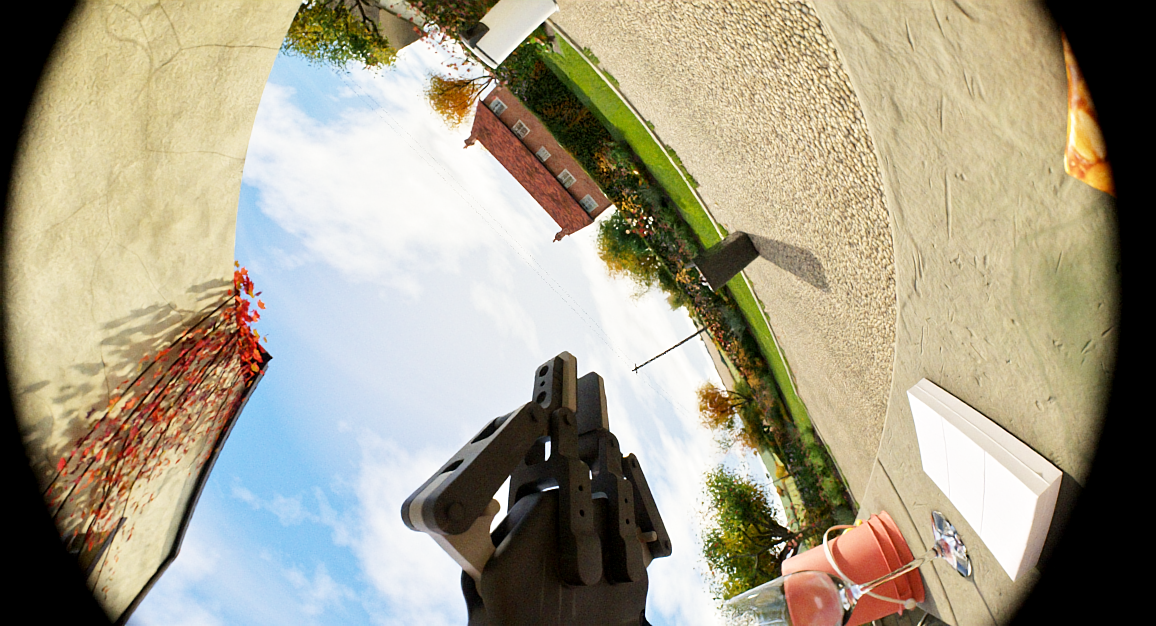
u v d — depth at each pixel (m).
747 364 7.984
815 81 0.416
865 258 0.632
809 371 2.323
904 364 0.109
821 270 1.022
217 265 0.801
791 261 1.355
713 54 0.703
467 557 0.053
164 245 0.450
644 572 0.080
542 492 0.086
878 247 0.539
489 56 1.628
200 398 0.943
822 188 0.679
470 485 0.062
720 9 0.493
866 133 0.372
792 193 0.899
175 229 0.476
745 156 1.090
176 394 0.760
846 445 1.880
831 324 1.202
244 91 0.460
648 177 5.141
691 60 0.856
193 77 0.270
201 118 0.372
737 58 0.615
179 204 0.451
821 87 0.412
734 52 0.603
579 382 0.160
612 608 0.060
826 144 0.532
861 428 1.287
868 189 0.468
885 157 0.065
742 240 1.960
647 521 0.105
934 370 0.078
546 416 0.102
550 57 3.740
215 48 0.275
